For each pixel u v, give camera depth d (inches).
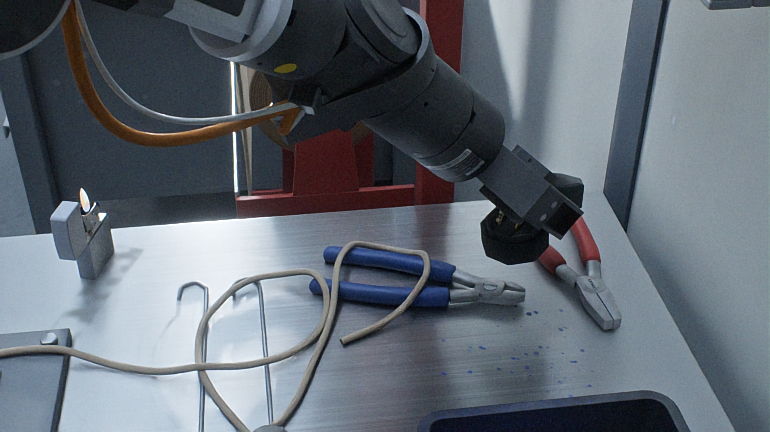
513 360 27.30
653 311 28.96
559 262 29.96
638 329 28.33
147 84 62.26
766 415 25.83
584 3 37.53
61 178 65.26
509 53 49.30
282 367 27.05
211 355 27.41
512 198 23.79
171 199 81.92
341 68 20.74
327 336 27.81
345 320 28.59
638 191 33.51
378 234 31.93
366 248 31.33
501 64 51.10
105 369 26.97
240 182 67.30
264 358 26.86
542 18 43.17
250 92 34.72
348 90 21.53
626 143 33.94
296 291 29.63
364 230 32.10
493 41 52.45
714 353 28.62
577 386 26.51
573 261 30.84
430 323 28.50
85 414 25.65
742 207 26.24
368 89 21.46
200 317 28.68
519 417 24.05
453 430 23.97
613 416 24.46
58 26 59.35
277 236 31.82
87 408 25.82
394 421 25.48
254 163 66.60
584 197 33.65
